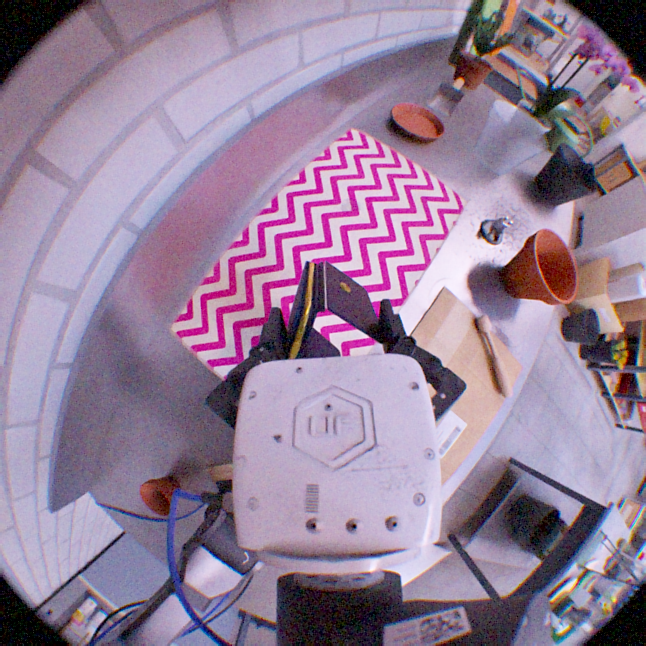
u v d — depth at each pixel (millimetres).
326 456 91
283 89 236
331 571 51
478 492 1182
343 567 52
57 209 110
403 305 365
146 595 471
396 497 76
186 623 93
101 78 61
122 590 400
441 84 386
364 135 392
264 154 301
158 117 143
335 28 172
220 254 369
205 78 142
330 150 386
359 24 181
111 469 330
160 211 230
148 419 344
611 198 889
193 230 294
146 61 80
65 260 149
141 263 242
